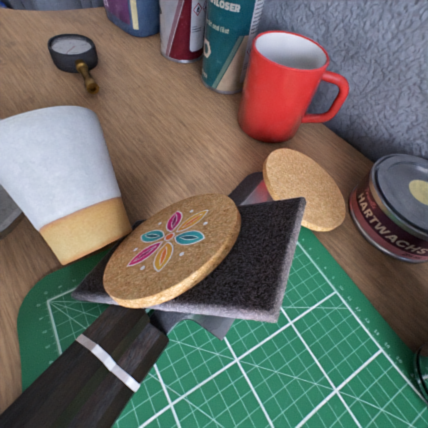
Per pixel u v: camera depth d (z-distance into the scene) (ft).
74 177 0.578
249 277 0.421
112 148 0.971
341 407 0.609
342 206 0.915
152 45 1.404
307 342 0.675
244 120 1.064
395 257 0.847
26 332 0.616
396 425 0.612
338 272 0.794
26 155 0.544
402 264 0.847
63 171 0.568
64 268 0.705
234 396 0.594
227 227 0.516
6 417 0.433
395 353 0.687
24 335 0.612
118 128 1.031
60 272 0.698
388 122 1.030
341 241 0.868
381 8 0.902
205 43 1.133
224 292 0.419
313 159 1.067
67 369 0.463
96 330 0.517
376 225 0.831
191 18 1.190
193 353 0.632
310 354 0.661
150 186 0.898
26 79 1.127
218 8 0.986
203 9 1.200
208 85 1.239
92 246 0.594
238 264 0.458
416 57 0.885
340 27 1.011
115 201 0.649
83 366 0.466
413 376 0.666
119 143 0.989
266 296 0.377
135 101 1.133
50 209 0.569
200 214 0.605
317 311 0.722
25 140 0.540
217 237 0.503
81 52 1.184
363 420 0.604
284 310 0.713
